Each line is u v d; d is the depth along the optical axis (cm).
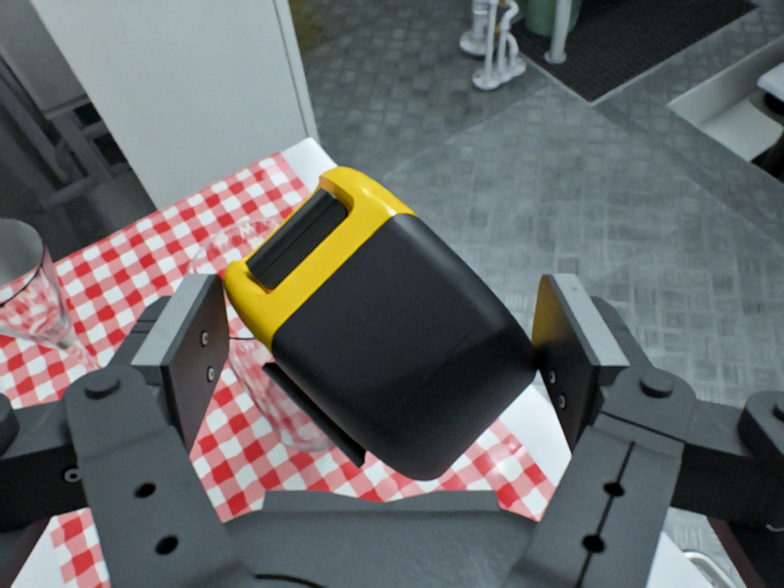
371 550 7.1
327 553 7.0
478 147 177.7
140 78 70.4
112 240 46.2
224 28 72.0
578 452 7.6
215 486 35.9
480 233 160.4
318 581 6.7
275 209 47.1
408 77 197.2
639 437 8.6
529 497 34.2
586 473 7.3
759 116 207.2
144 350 10.6
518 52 199.8
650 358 137.6
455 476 34.9
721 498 9.5
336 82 198.5
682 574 31.7
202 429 37.9
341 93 195.3
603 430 8.7
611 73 192.0
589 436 7.9
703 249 152.6
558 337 12.2
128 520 6.7
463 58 200.4
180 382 10.8
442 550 7.1
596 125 179.1
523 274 152.4
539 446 35.9
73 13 61.7
